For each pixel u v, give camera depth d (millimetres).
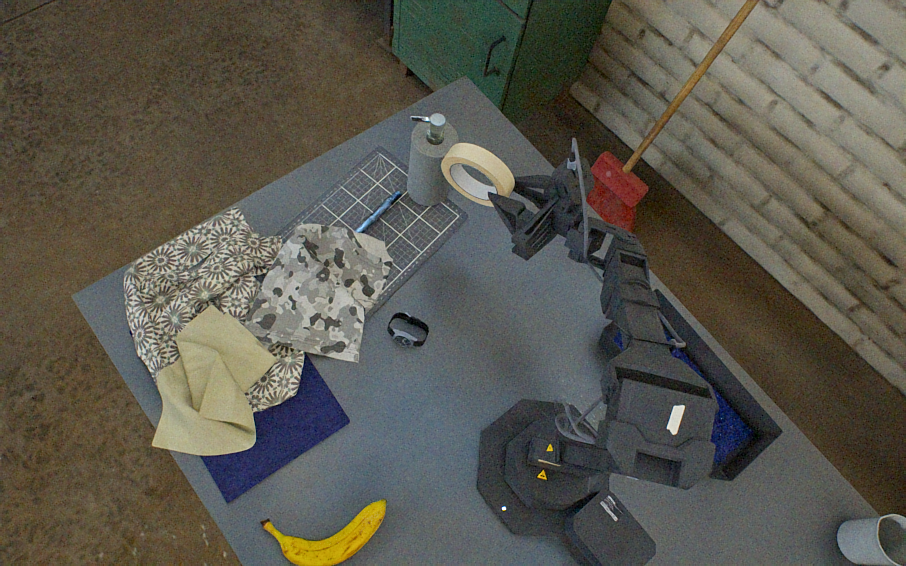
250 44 2107
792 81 1538
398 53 2006
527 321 1066
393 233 1099
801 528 981
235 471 915
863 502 1010
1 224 1758
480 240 1116
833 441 1792
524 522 928
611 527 896
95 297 995
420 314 1048
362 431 963
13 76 1952
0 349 1624
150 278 1007
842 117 1504
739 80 1648
